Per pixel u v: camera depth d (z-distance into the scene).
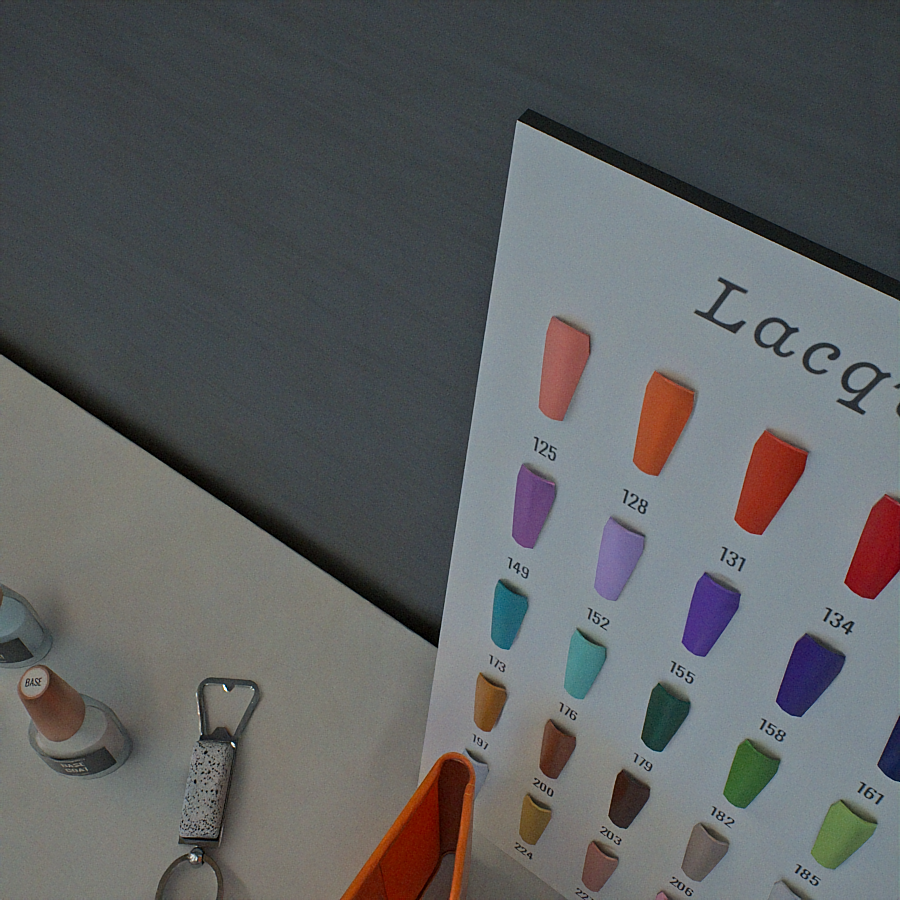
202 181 0.347
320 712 0.471
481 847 0.441
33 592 0.501
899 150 0.193
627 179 0.228
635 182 0.227
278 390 0.426
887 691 0.268
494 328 0.275
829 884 0.325
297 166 0.309
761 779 0.310
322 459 0.448
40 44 0.348
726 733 0.313
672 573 0.288
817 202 0.211
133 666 0.482
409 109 0.263
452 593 0.355
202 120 0.322
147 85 0.327
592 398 0.269
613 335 0.254
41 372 0.597
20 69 0.368
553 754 0.367
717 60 0.202
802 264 0.216
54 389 0.605
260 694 0.475
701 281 0.231
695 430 0.256
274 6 0.267
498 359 0.281
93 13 0.318
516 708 0.373
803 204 0.213
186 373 0.471
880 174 0.199
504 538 0.322
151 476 0.533
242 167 0.327
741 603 0.280
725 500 0.263
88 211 0.415
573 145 0.231
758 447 0.245
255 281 0.373
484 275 0.292
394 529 0.454
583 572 0.310
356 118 0.278
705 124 0.214
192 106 0.320
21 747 0.464
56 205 0.429
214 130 0.322
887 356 0.216
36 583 0.504
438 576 0.460
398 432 0.388
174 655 0.485
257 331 0.400
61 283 0.485
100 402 0.572
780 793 0.314
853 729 0.282
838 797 0.301
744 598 0.278
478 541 0.331
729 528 0.267
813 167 0.206
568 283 0.253
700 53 0.203
